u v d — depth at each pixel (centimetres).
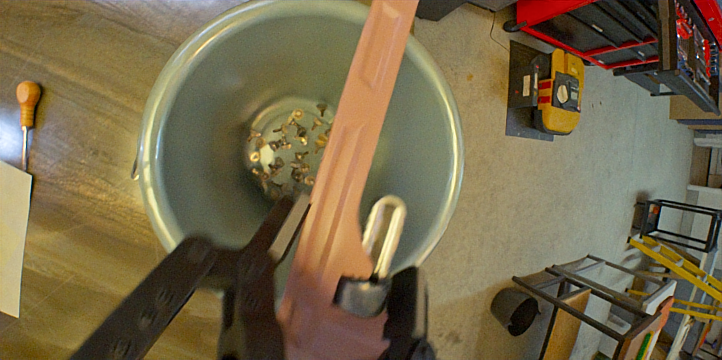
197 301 43.3
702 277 200.9
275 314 7.5
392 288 13.7
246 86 29.1
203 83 19.9
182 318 42.7
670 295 151.3
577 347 257.4
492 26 153.6
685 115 256.4
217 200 27.3
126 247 38.3
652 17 95.9
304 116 45.2
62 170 33.5
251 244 8.9
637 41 125.3
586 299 164.2
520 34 162.4
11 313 31.4
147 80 36.6
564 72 151.6
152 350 41.3
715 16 76.7
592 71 196.1
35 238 32.7
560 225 203.1
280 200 10.9
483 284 179.5
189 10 37.1
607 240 240.9
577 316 137.5
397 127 32.6
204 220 22.4
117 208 37.3
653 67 174.4
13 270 31.4
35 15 28.5
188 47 16.3
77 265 35.6
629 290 279.5
